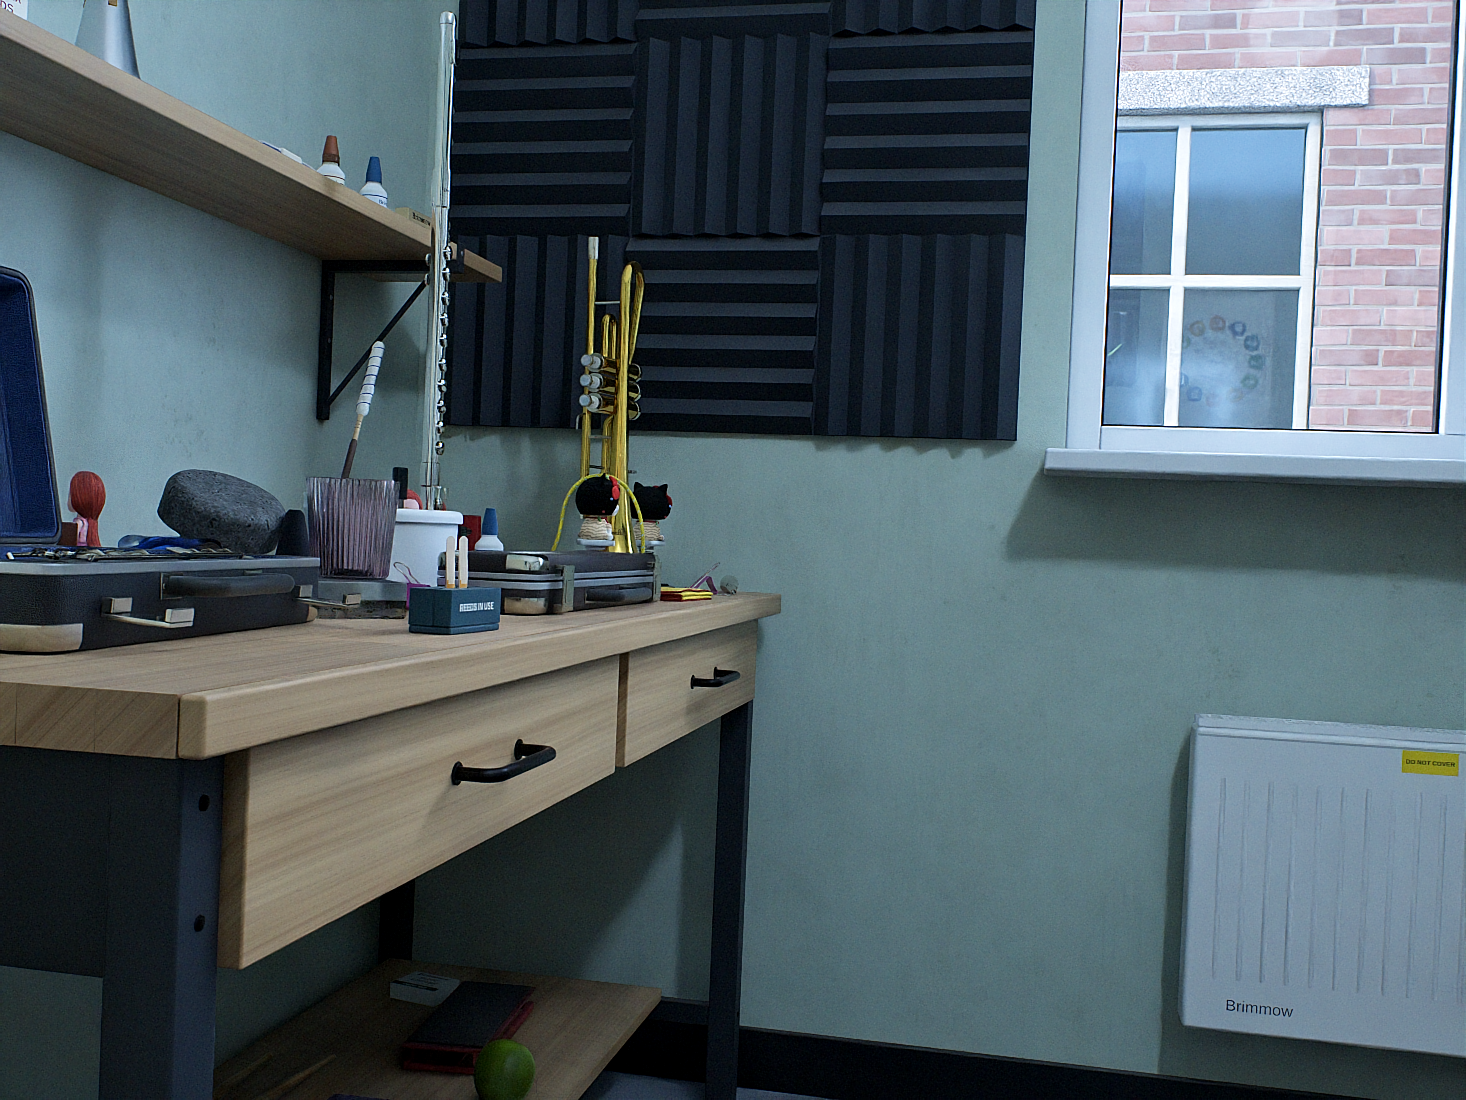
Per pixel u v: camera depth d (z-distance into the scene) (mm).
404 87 2207
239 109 1765
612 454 1953
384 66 2139
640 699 1453
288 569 1082
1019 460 2103
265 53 1817
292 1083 1653
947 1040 2130
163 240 1626
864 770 2154
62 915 714
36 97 1249
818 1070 2157
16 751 719
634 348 2020
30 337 1173
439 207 1632
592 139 2225
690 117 2183
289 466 1921
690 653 1655
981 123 2088
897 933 2145
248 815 731
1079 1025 2089
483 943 2284
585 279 2215
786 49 2148
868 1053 2141
